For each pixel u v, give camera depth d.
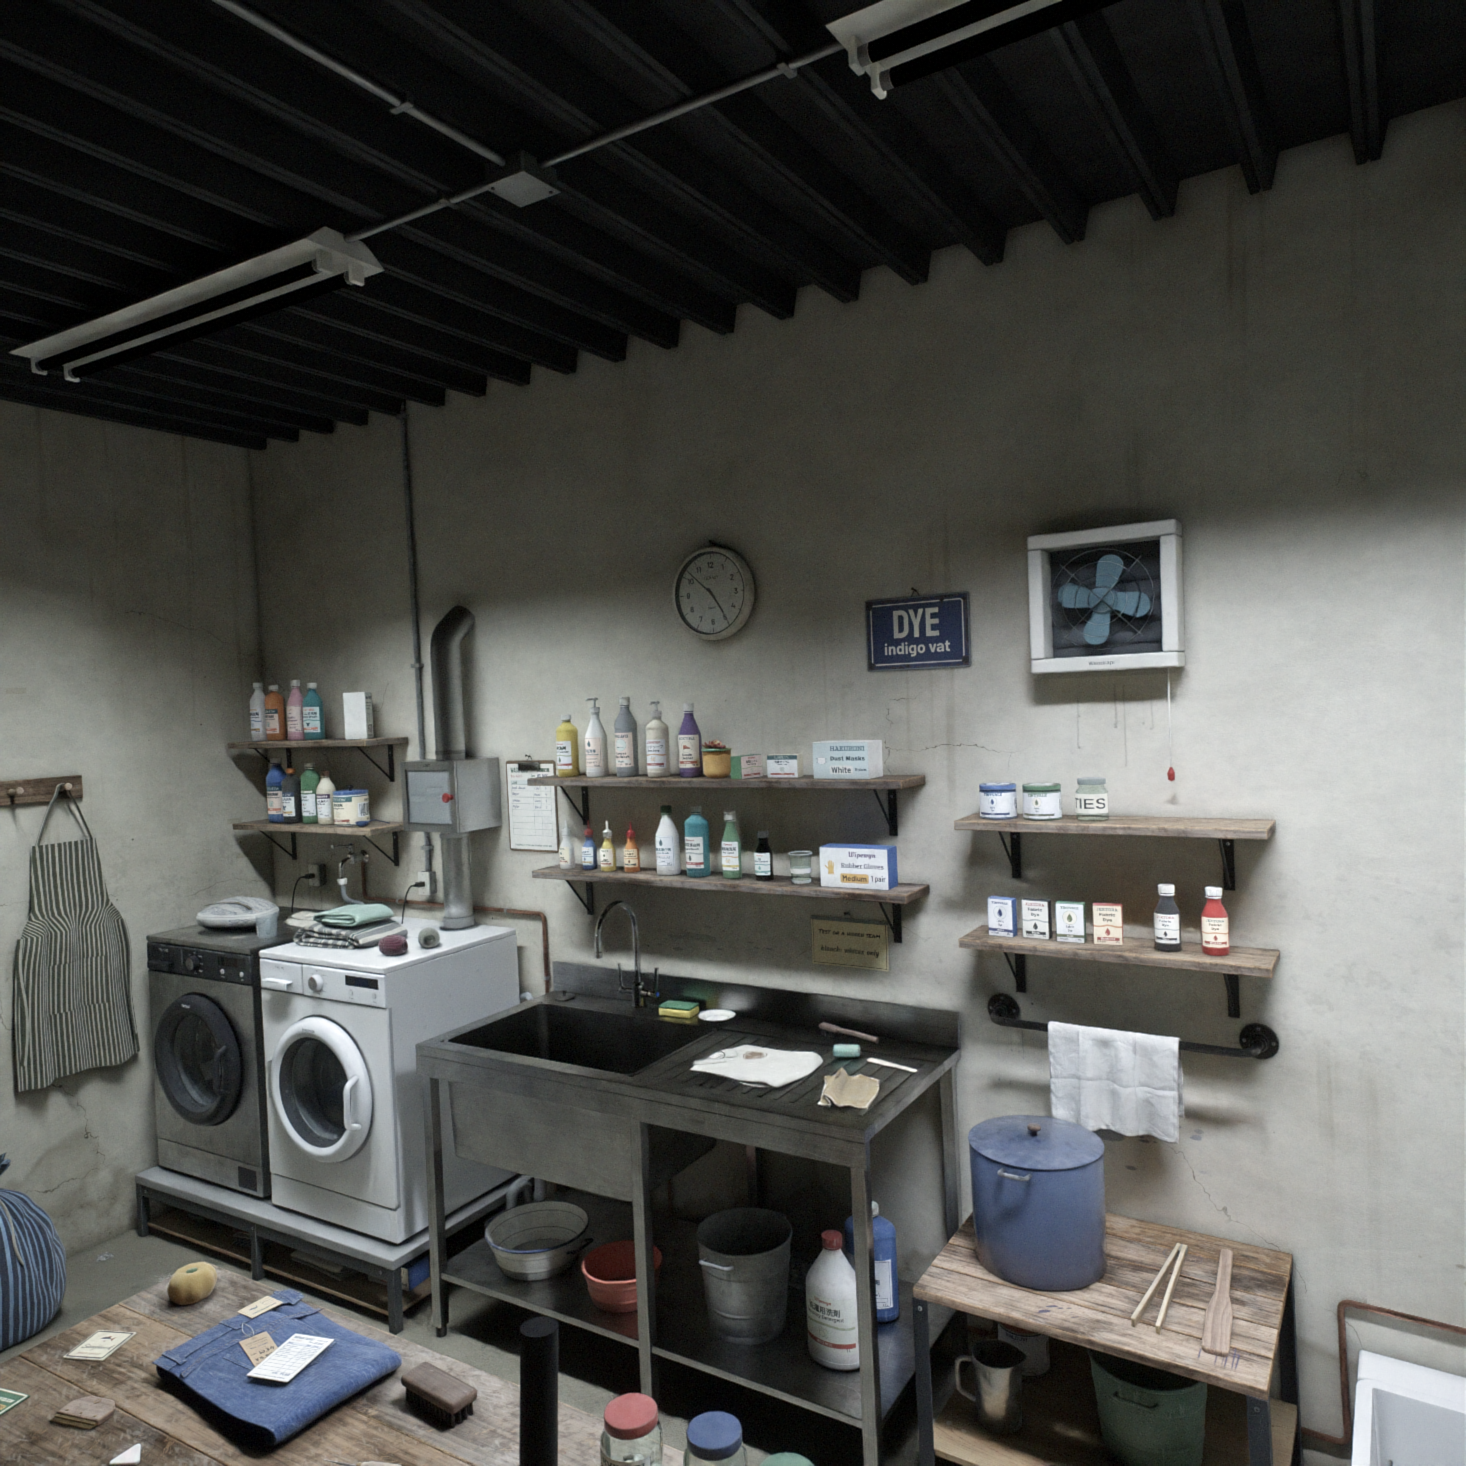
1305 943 2.486
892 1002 3.038
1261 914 2.530
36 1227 3.379
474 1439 1.473
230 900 4.032
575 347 3.265
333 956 3.436
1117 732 2.676
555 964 3.683
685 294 2.967
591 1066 3.449
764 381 3.146
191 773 4.201
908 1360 2.688
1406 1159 2.410
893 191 2.512
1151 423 2.597
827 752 2.956
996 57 2.009
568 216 2.546
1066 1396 2.592
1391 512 2.355
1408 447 2.334
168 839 4.122
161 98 1.943
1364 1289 2.469
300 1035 3.410
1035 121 2.239
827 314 3.029
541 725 3.676
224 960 3.685
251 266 2.495
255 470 4.411
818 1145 2.477
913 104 2.150
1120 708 2.669
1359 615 2.395
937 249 2.851
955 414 2.849
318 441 4.198
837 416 3.029
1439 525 2.313
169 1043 3.848
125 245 2.493
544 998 3.600
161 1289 1.900
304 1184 3.510
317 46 1.774
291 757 4.395
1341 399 2.393
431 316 2.992
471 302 2.880
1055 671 2.658
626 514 3.437
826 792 3.112
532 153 2.161
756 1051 2.952
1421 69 2.146
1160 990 2.657
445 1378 1.547
